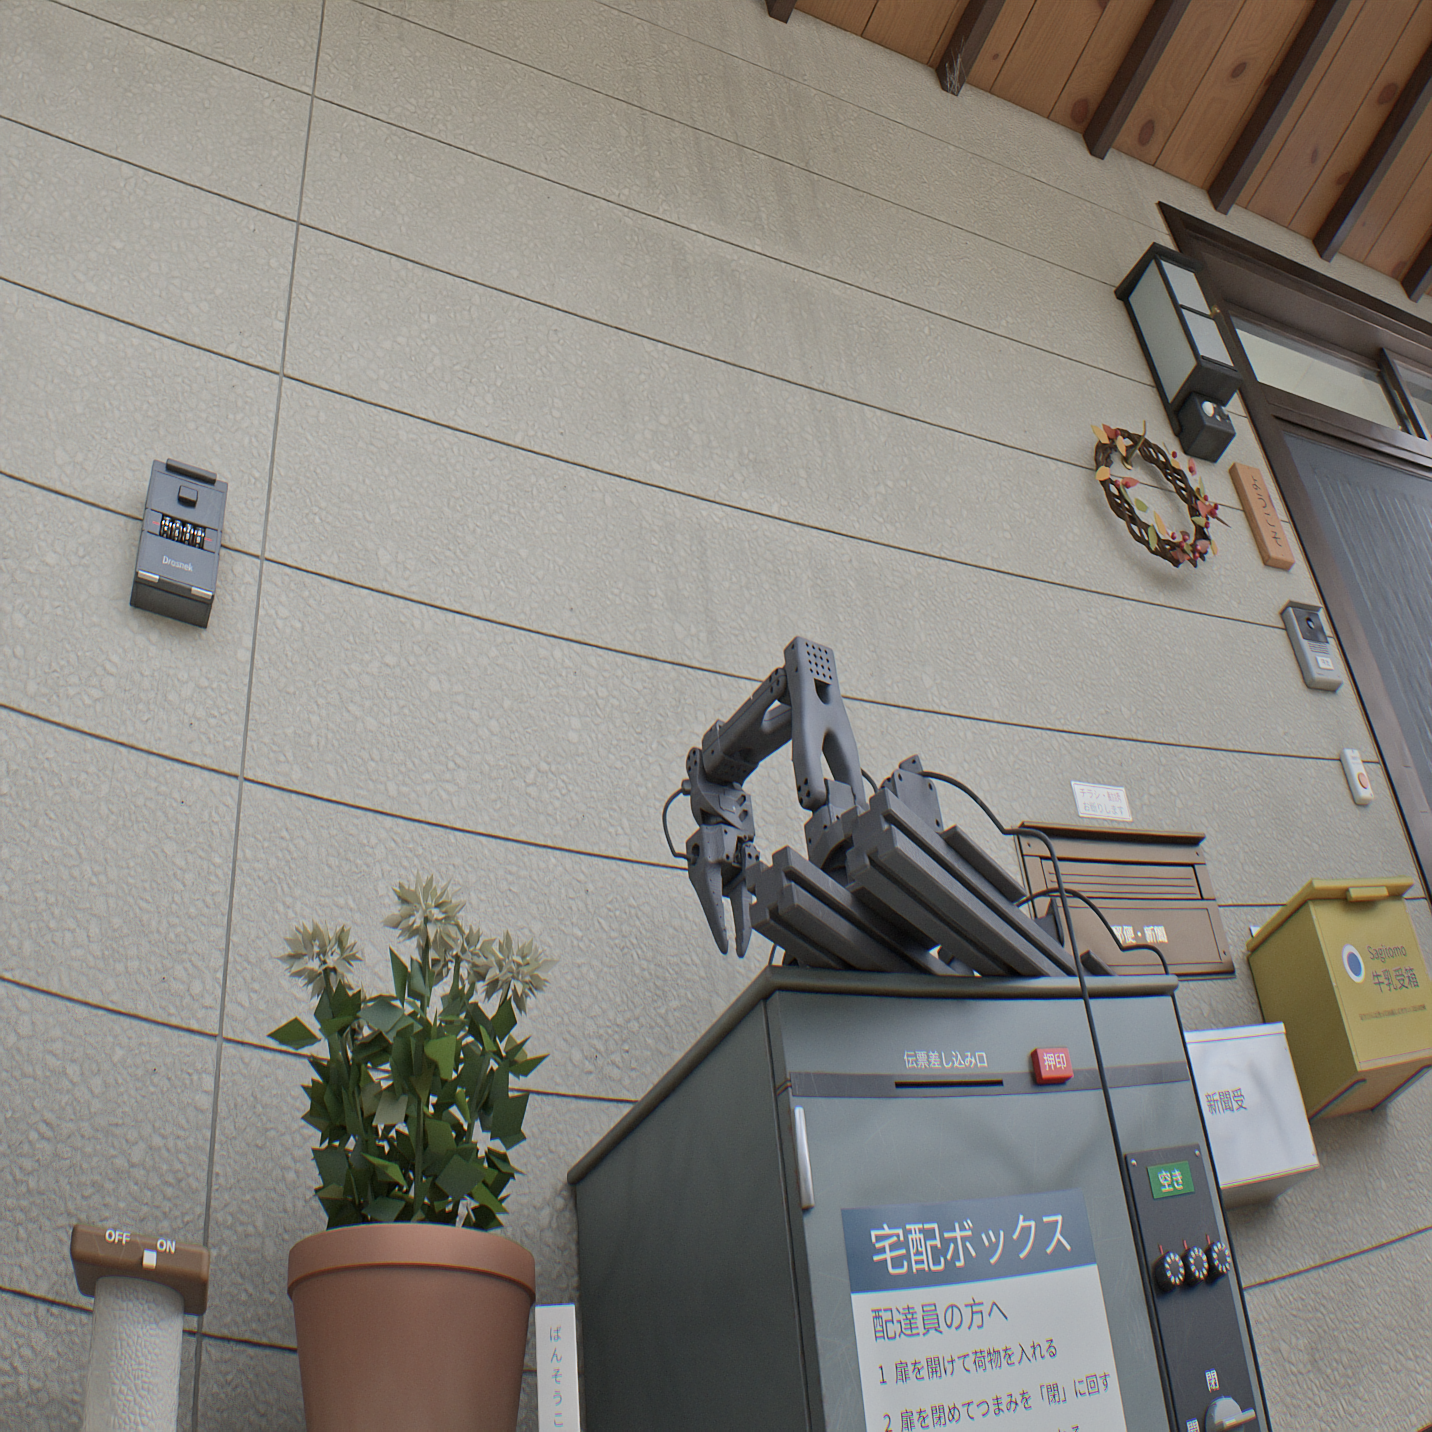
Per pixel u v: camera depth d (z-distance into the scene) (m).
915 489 1.959
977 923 0.894
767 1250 0.797
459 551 1.575
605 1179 1.056
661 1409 0.856
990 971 0.944
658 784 1.462
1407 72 2.927
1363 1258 1.272
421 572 1.533
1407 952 1.476
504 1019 0.938
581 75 2.317
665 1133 0.979
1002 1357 0.735
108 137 1.779
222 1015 1.113
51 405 1.471
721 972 1.328
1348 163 3.063
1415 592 2.360
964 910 0.879
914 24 2.810
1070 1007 0.952
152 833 1.200
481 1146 1.117
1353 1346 1.181
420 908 0.927
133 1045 1.059
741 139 2.385
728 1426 0.769
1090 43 2.850
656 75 2.409
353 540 1.525
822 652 1.189
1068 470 2.135
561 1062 1.201
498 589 1.560
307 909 1.213
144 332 1.595
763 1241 0.804
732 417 1.910
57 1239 0.920
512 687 1.477
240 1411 0.883
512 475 1.684
